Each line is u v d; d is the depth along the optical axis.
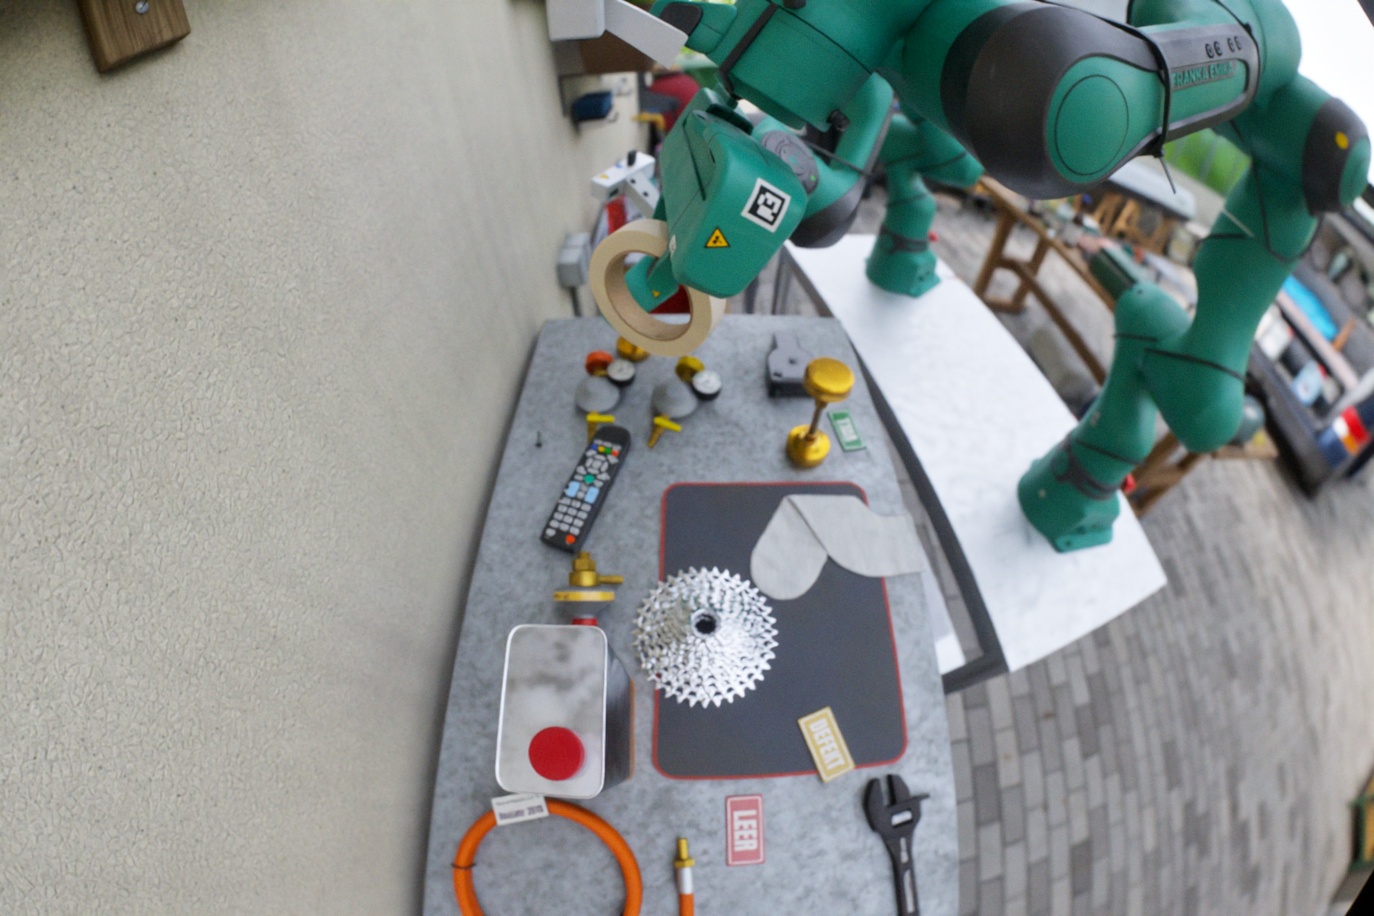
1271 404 1.407
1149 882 0.518
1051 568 0.528
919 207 0.790
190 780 0.127
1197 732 0.793
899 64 0.181
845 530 0.508
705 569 0.492
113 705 0.097
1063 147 0.118
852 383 0.467
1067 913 0.592
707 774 0.363
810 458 0.558
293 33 0.174
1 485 0.059
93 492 0.109
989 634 0.505
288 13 0.161
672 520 0.534
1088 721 0.996
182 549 0.162
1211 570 1.185
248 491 0.216
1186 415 0.284
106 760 0.082
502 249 0.626
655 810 0.346
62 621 0.082
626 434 0.593
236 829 0.144
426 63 0.346
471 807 0.344
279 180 0.212
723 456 0.590
